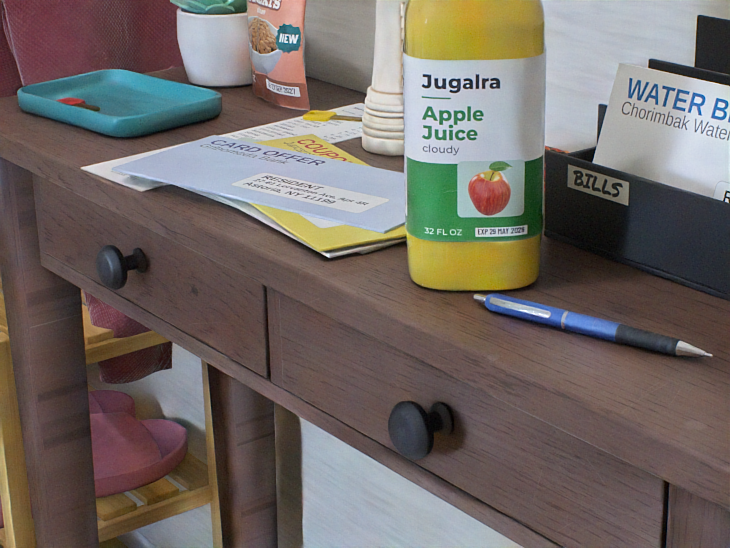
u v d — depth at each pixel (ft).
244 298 3.412
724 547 2.315
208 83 4.403
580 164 2.986
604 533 2.603
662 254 2.863
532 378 2.471
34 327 4.356
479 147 2.722
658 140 2.975
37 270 4.311
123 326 5.048
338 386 3.179
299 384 3.304
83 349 4.476
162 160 3.573
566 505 2.668
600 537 2.614
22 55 4.755
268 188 3.349
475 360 2.577
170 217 3.339
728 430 2.272
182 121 3.996
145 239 3.737
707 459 2.194
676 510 2.381
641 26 3.452
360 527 4.916
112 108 4.163
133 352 5.108
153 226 3.414
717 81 3.034
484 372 2.564
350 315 2.853
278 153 3.609
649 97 3.002
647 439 2.282
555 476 2.674
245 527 5.050
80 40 4.769
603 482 2.575
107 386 6.255
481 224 2.772
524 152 2.734
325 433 4.958
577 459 2.616
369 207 3.208
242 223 3.243
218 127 3.998
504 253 2.796
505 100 2.693
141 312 3.862
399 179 3.393
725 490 2.176
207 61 4.365
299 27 4.074
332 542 5.081
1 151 4.016
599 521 2.606
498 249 2.792
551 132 3.771
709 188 2.871
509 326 2.672
